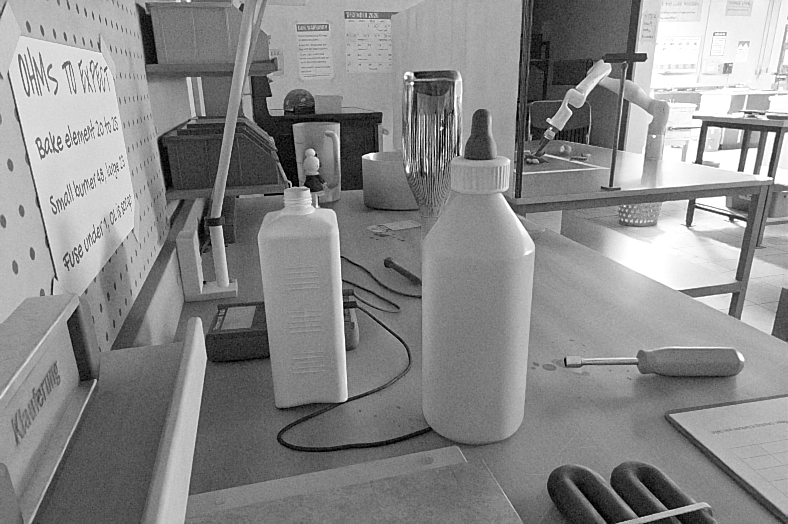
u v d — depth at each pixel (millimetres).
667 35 10335
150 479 170
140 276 577
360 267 932
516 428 478
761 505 401
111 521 154
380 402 539
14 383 147
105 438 190
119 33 596
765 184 2488
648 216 4730
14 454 156
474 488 394
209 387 573
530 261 432
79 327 212
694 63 10653
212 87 1732
